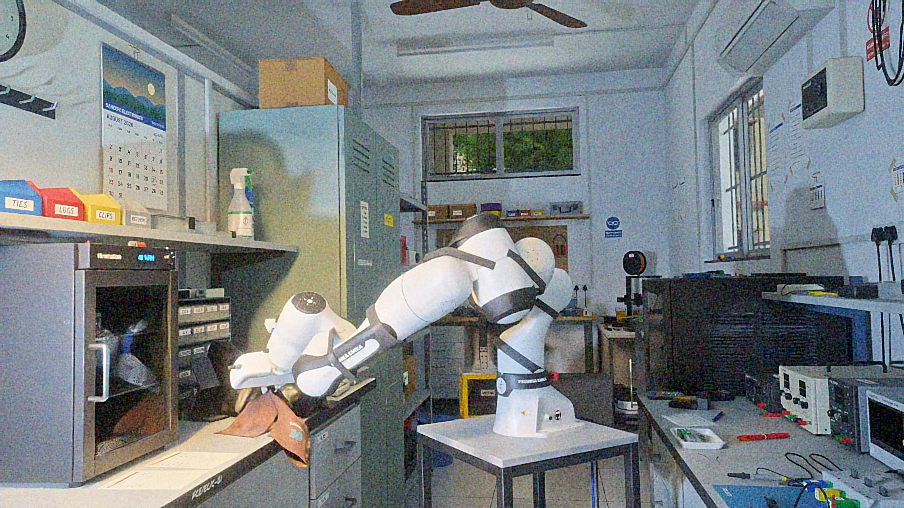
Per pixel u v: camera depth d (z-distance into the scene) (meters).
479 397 5.176
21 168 1.568
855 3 2.308
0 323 1.169
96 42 1.840
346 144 2.425
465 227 1.266
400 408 3.149
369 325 1.254
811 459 1.540
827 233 2.577
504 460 1.330
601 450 1.458
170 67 2.194
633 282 5.998
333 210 2.391
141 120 2.009
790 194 2.953
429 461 1.636
